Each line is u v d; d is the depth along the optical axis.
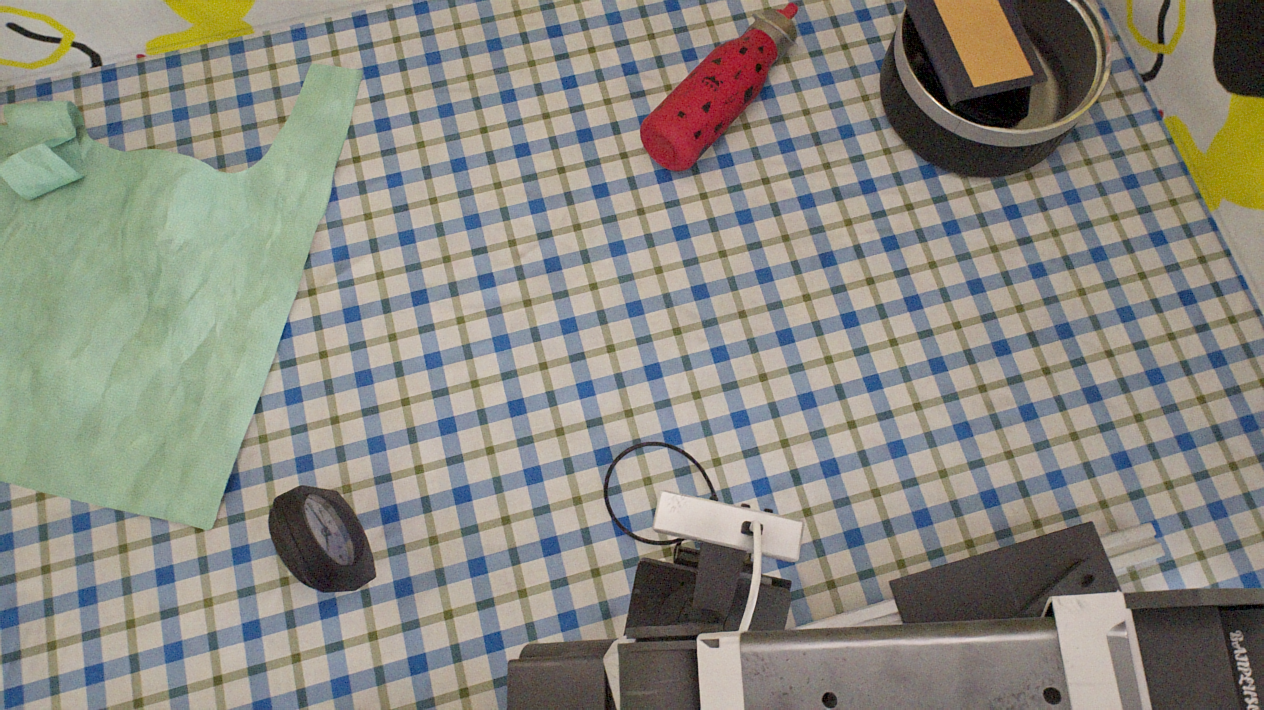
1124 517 0.841
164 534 0.819
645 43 0.991
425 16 0.996
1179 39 0.922
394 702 0.779
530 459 0.847
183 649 0.789
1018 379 0.880
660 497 0.562
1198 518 0.842
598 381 0.872
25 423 0.840
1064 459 0.857
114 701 0.775
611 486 0.841
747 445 0.855
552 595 0.809
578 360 0.878
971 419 0.867
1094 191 0.946
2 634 0.790
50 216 0.905
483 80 0.973
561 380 0.871
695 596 0.562
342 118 0.951
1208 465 0.858
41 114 0.910
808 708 0.400
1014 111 0.956
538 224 0.922
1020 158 0.897
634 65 0.982
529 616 0.804
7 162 0.871
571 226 0.922
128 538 0.818
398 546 0.820
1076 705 0.356
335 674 0.786
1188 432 0.867
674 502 0.561
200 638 0.792
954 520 0.837
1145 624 0.369
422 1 1.002
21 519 0.821
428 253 0.909
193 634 0.793
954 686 0.382
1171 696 0.359
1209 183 0.932
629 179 0.939
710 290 0.903
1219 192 0.921
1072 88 0.937
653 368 0.877
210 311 0.864
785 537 0.555
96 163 0.928
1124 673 0.354
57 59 0.944
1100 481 0.851
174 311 0.863
